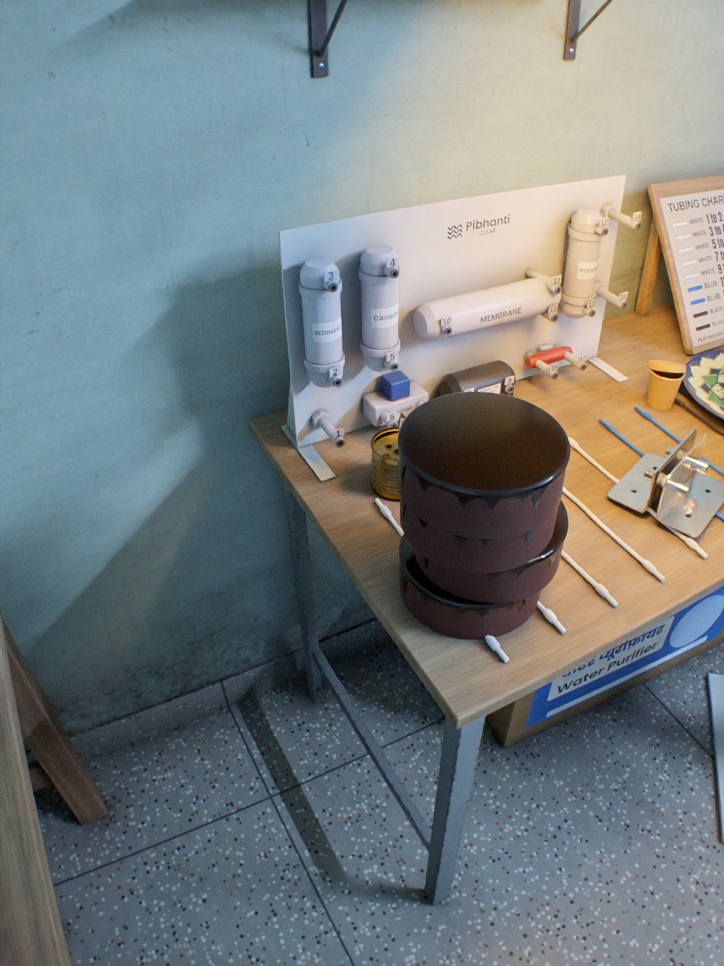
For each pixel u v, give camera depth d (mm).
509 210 1083
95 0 785
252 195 1028
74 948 1216
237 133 965
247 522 1383
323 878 1338
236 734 1601
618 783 1480
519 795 1471
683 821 1400
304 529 1378
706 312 1386
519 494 701
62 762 1272
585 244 1122
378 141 1070
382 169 1101
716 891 1278
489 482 709
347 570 970
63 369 1039
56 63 805
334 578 1594
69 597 1279
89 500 1187
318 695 1686
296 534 1328
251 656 1613
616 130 1263
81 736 1488
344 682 1715
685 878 1304
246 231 1057
